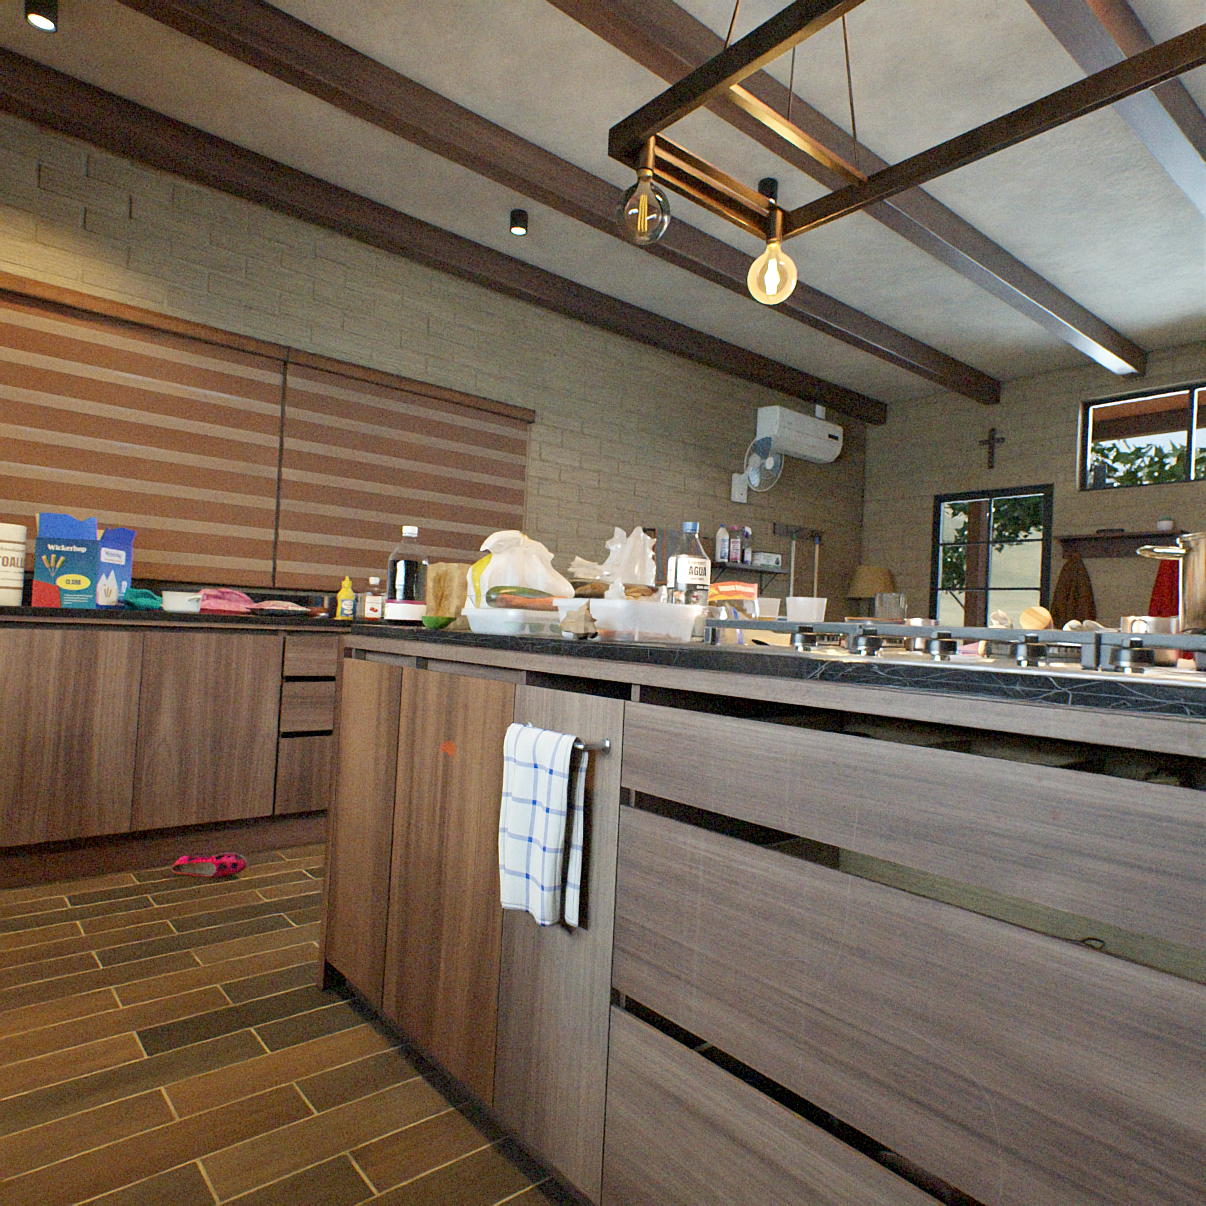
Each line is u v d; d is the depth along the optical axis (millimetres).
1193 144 2948
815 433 6110
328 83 2799
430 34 2767
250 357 3642
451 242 4133
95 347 3269
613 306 4833
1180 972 1146
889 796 903
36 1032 1818
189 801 2982
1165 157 3010
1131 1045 721
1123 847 731
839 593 6693
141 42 2899
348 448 3934
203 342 3519
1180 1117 693
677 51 2579
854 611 6838
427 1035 1643
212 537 3548
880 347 5031
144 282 3422
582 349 4922
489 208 3883
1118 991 729
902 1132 874
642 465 5257
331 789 2080
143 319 3349
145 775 2890
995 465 6071
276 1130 1508
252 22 2639
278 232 3767
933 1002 855
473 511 4385
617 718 1256
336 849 2035
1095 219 3756
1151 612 5147
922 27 2638
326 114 3234
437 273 4291
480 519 4414
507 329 4575
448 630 1804
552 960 1347
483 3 2619
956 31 2650
